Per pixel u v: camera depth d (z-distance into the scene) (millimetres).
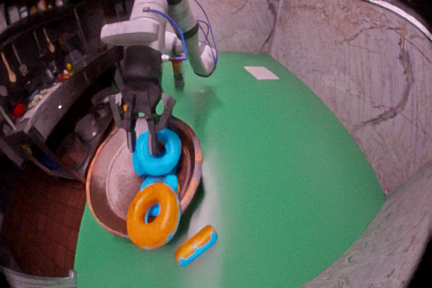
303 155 374
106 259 175
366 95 325
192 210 275
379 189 234
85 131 981
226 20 947
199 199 293
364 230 171
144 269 181
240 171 343
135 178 274
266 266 190
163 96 198
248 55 1110
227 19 940
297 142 412
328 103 588
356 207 227
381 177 244
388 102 208
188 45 312
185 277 181
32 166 908
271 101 578
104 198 206
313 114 532
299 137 428
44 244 412
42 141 439
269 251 210
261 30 1013
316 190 291
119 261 180
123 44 137
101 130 1180
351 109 427
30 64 838
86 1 1330
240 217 265
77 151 815
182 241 230
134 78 166
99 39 2070
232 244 227
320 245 194
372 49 232
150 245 121
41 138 429
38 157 1041
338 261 145
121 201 222
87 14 1545
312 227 228
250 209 276
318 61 608
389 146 214
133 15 140
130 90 181
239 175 335
